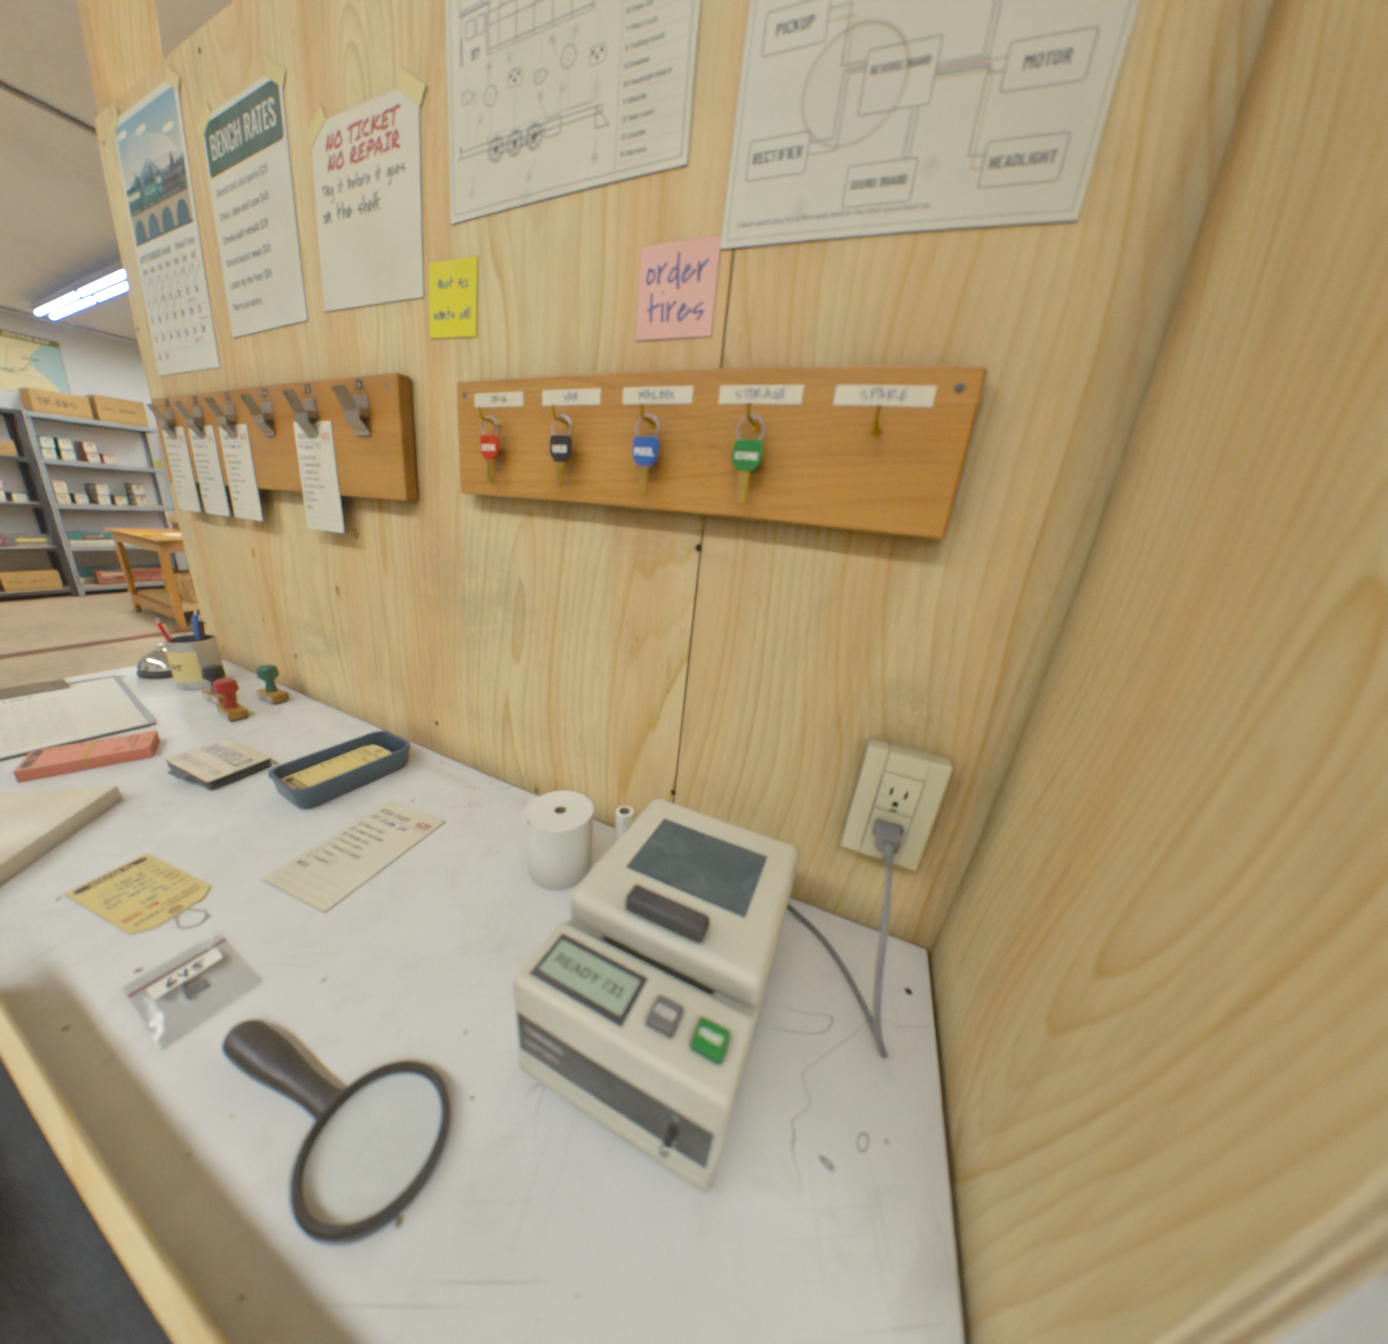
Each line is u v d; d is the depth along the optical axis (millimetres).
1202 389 210
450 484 523
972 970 324
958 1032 319
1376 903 101
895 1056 331
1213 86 219
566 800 478
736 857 359
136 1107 250
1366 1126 92
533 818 443
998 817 350
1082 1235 160
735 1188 252
